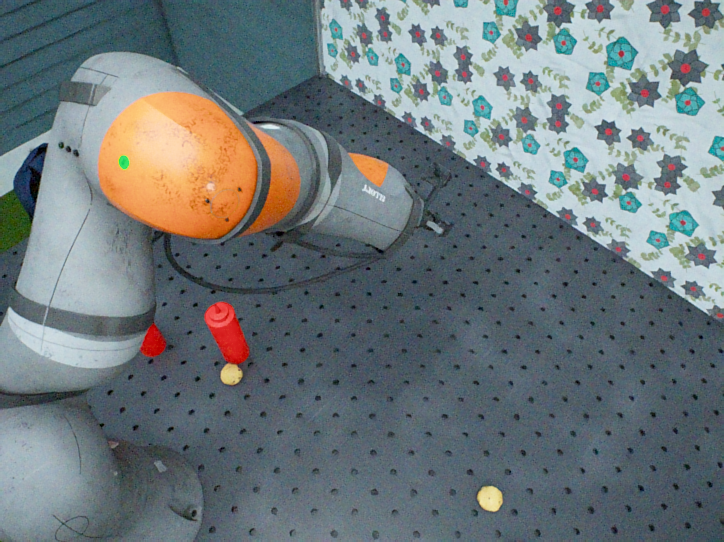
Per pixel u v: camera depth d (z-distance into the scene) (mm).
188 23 2409
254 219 441
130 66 402
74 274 436
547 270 1187
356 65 1509
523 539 838
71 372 457
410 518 859
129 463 677
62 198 437
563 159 1169
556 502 875
